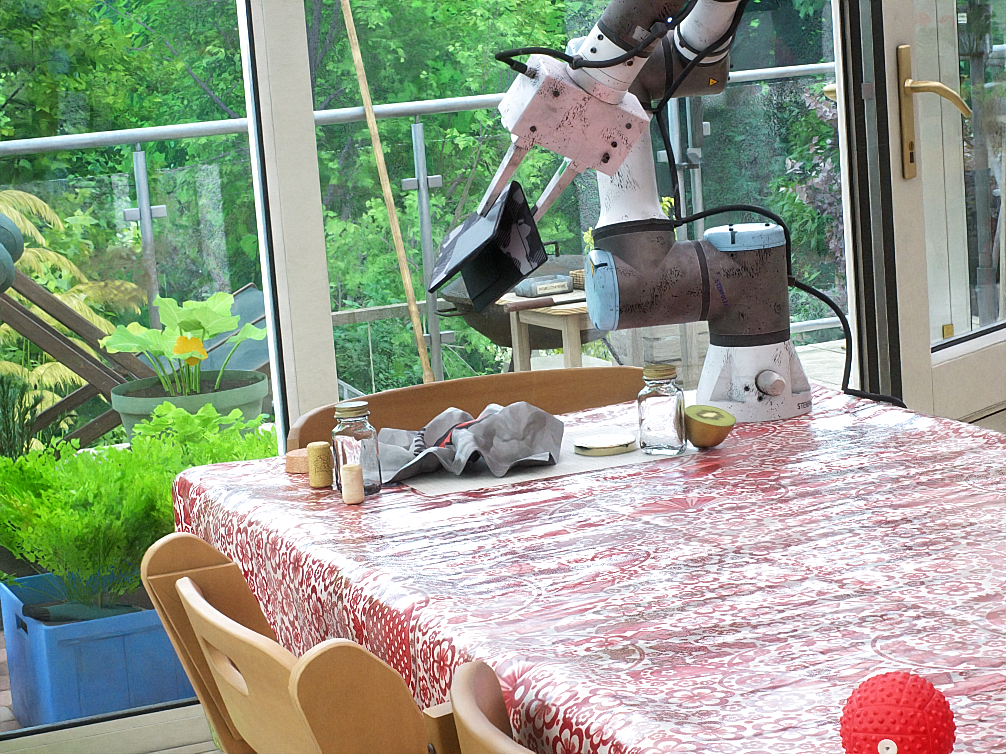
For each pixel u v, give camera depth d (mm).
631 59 2450
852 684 1699
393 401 2826
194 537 2143
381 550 2210
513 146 2519
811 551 2084
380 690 1762
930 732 1455
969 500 2227
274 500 2423
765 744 1585
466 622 1929
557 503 2348
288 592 2277
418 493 2443
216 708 2167
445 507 2369
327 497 2457
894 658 1753
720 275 2666
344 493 2413
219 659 1999
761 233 2669
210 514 2490
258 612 2164
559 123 2485
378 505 2401
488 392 2876
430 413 2850
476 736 1526
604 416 2768
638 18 2435
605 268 2653
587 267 2701
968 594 1909
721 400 2699
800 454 2488
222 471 2625
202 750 4037
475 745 1530
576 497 2368
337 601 2122
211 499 2508
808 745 1576
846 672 1729
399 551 2201
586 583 2035
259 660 1841
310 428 2738
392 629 1999
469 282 2621
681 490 2363
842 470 2397
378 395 2815
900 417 2614
